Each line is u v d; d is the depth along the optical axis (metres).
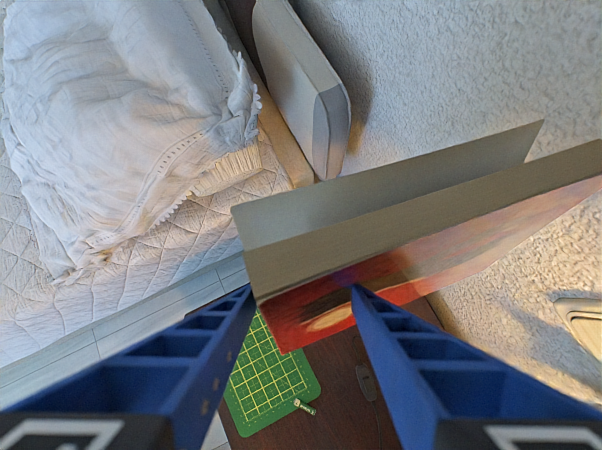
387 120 0.403
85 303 0.679
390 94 0.366
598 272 0.215
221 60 0.379
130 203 0.457
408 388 0.058
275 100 0.588
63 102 0.355
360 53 0.387
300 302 0.110
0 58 0.743
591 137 0.178
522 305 0.315
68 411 0.055
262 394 0.473
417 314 0.492
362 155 0.554
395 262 0.118
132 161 0.379
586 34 0.158
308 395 0.468
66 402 0.055
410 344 0.075
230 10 0.569
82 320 0.787
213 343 0.071
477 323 0.433
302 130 0.493
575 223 0.214
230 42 0.720
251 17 0.445
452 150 0.149
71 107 0.346
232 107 0.361
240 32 0.600
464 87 0.252
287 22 0.404
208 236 0.629
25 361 1.068
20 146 0.480
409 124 0.357
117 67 0.383
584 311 0.234
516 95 0.211
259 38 0.452
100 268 0.579
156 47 0.348
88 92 0.351
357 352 0.472
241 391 0.476
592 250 0.212
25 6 0.413
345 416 0.460
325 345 0.488
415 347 0.075
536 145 0.214
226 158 0.508
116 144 0.348
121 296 0.767
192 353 0.076
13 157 0.498
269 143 0.625
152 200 0.462
